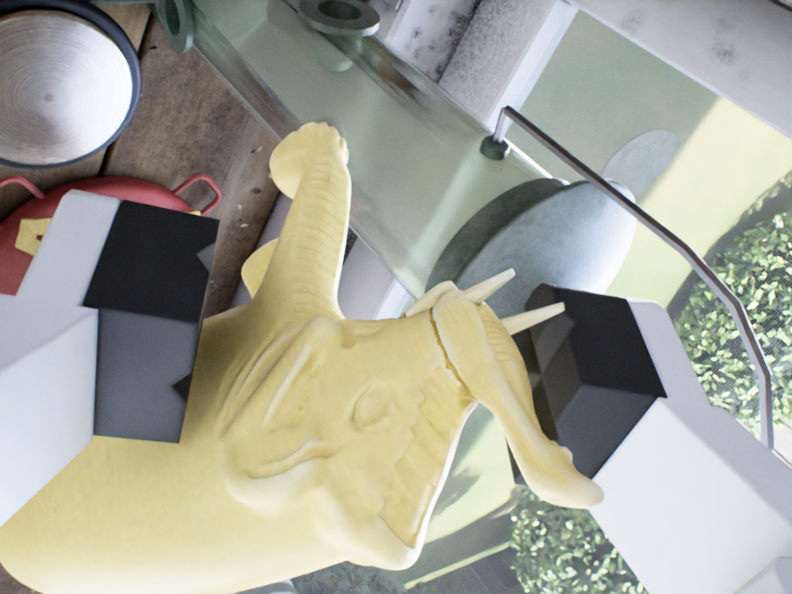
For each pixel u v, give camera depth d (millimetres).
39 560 83
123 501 78
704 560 73
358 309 572
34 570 84
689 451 72
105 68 363
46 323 58
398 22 465
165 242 69
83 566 80
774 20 364
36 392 59
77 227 67
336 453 69
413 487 69
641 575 80
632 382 75
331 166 97
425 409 71
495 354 71
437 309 76
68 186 430
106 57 360
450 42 500
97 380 67
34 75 345
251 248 561
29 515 84
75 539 80
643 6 411
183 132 461
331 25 295
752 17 371
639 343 80
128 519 77
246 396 77
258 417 73
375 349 75
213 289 565
